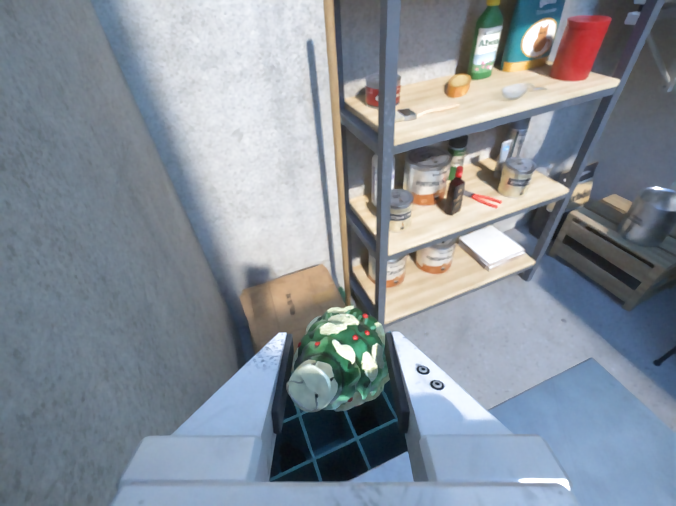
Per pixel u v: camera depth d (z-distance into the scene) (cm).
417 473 7.5
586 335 137.2
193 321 69.9
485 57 104.3
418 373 9.6
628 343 133.3
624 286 141.8
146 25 77.6
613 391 33.3
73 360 25.9
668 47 131.4
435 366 9.9
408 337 142.8
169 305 56.4
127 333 36.9
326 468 74.0
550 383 34.3
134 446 30.7
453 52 110.4
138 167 66.0
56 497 20.0
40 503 18.8
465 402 8.5
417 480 7.6
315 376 8.8
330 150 115.3
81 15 60.6
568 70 100.3
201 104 91.8
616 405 32.3
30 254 24.9
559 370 127.5
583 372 34.9
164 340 48.2
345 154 114.7
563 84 100.3
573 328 140.0
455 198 113.6
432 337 141.9
